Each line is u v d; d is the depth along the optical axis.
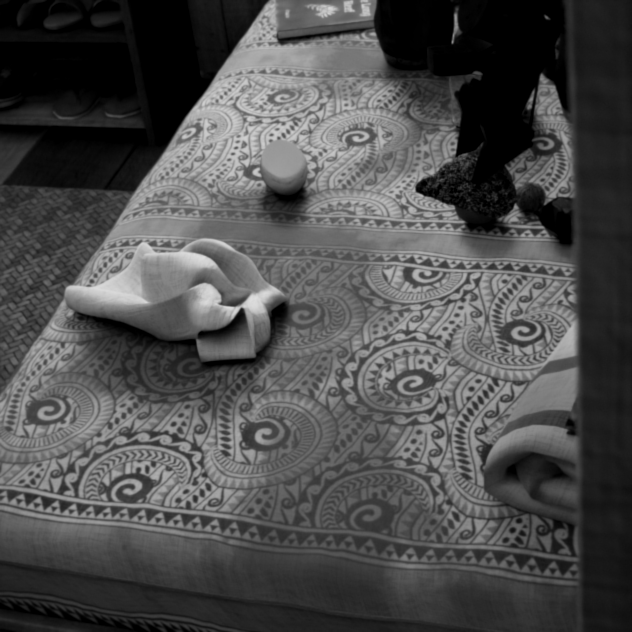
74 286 2.005
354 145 2.273
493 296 1.923
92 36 3.293
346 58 2.504
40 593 1.701
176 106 3.515
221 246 1.958
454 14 2.590
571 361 1.683
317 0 2.658
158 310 1.889
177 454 1.755
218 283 1.903
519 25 1.660
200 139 2.343
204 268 1.898
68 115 3.448
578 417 0.560
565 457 1.538
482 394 1.775
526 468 1.605
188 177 2.252
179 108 3.533
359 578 1.576
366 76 2.443
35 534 1.684
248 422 1.783
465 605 1.534
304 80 2.462
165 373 1.882
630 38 0.458
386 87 2.401
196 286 1.880
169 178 2.259
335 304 1.949
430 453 1.702
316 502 1.662
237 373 1.858
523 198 2.054
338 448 1.724
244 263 1.960
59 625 1.713
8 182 3.383
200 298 1.865
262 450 1.743
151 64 3.356
